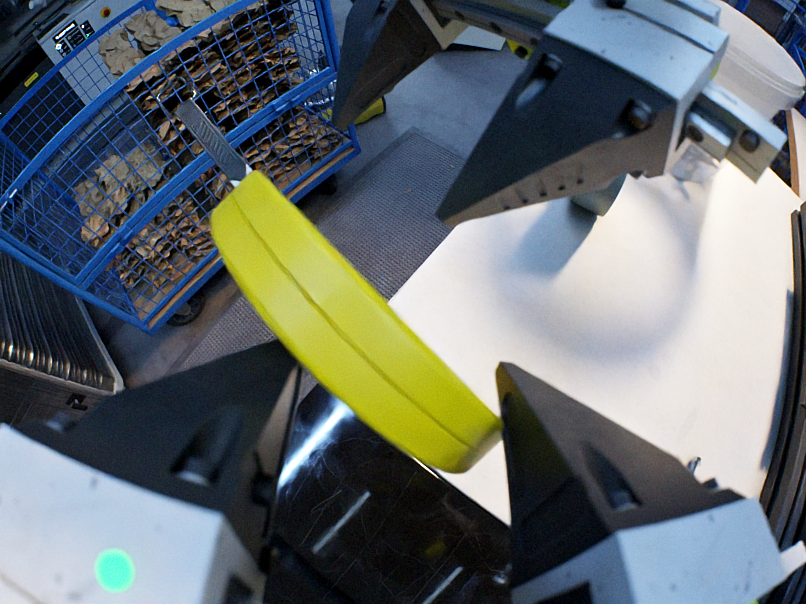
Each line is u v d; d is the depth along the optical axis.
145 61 0.562
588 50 0.071
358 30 0.129
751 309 0.298
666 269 0.321
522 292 0.319
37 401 0.764
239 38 0.746
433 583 0.235
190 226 1.100
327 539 0.252
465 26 0.137
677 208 0.348
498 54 1.993
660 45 0.060
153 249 0.953
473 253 0.335
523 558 0.064
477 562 0.240
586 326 0.305
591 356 0.295
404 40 0.130
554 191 0.099
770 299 0.300
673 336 0.295
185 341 1.388
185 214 1.026
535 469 0.070
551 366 0.294
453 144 1.688
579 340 0.301
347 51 0.135
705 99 0.064
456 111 1.779
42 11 1.204
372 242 1.496
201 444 0.051
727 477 0.239
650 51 0.062
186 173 0.872
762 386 0.266
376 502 0.263
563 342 0.301
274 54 0.870
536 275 0.325
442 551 0.245
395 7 0.114
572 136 0.080
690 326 0.297
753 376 0.271
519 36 0.102
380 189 1.593
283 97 0.942
